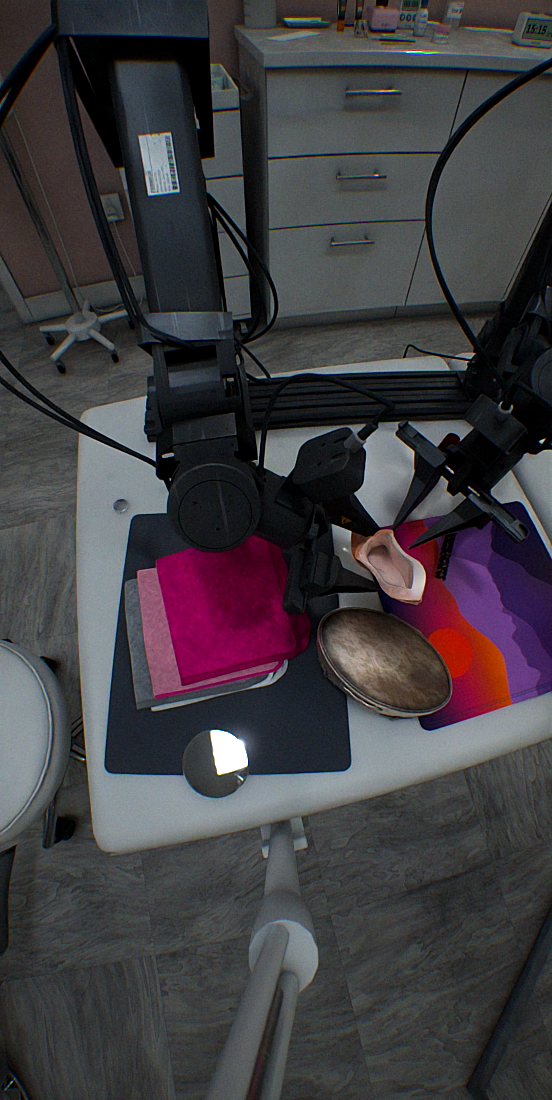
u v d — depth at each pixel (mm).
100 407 656
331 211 1223
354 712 455
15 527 1261
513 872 869
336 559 335
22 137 1155
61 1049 709
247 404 302
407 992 768
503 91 254
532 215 1334
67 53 186
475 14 1095
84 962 783
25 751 553
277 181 1111
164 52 199
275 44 876
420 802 942
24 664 617
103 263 1606
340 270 1425
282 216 1210
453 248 1414
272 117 961
